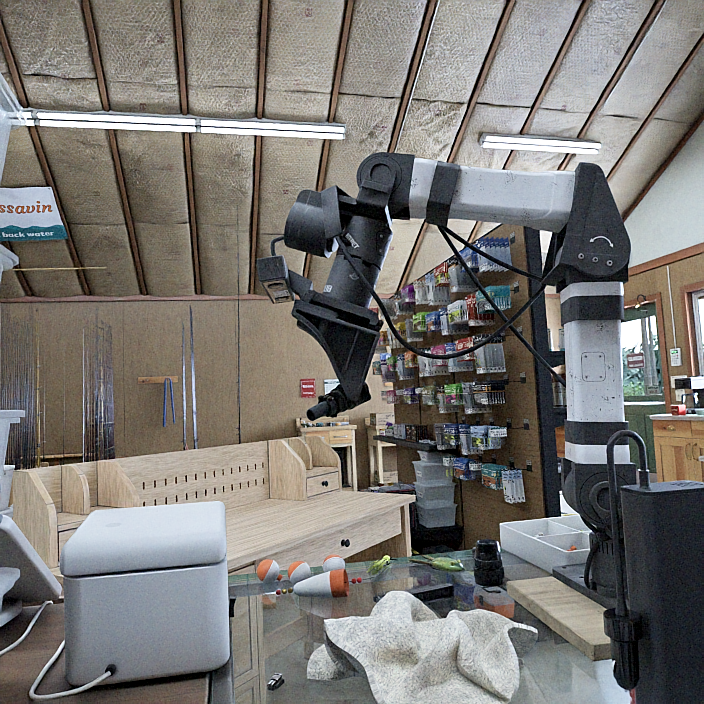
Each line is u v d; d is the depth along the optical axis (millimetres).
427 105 4767
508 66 4562
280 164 5081
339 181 5346
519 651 500
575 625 549
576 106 4971
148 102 4405
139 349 6318
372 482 6617
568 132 5220
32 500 1552
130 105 4395
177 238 5665
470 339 2927
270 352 6622
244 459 2378
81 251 5633
